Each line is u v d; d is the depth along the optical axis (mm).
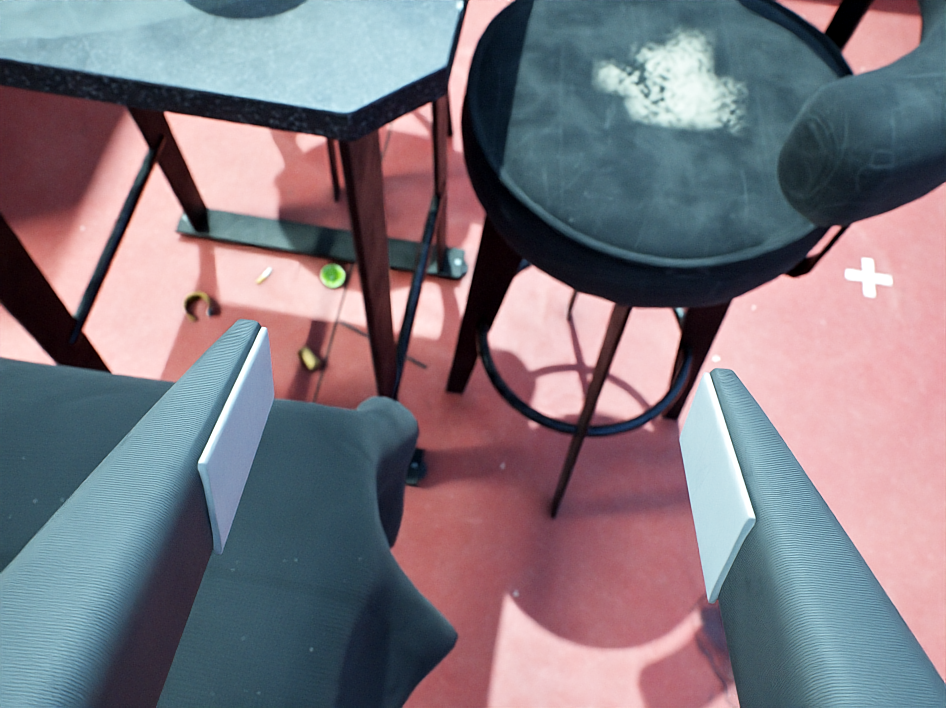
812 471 1473
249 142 1766
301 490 365
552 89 798
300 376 1524
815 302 1632
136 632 91
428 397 1513
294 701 327
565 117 783
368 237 820
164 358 1531
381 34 503
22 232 1645
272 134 1778
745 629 107
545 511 1424
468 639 1326
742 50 831
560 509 1427
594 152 765
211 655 331
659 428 1501
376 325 955
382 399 482
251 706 322
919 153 535
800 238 746
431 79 495
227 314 1577
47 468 365
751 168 762
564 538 1404
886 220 1727
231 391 120
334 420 400
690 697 1298
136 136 1762
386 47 498
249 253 1640
